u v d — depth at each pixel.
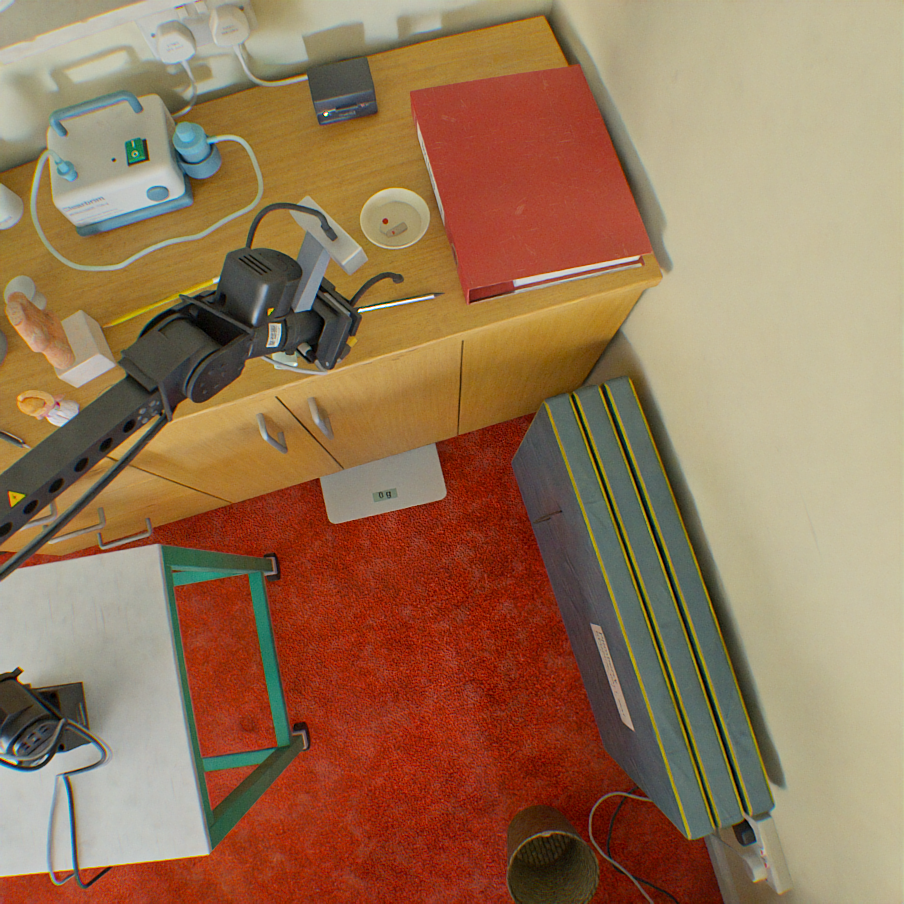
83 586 0.938
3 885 1.521
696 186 0.778
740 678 1.102
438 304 0.895
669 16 0.699
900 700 0.659
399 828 1.561
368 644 1.645
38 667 0.915
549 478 1.267
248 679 1.628
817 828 0.936
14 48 0.546
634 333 1.134
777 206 0.637
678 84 0.735
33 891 1.520
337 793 1.576
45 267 0.910
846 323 0.592
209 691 1.622
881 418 0.582
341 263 0.636
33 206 0.786
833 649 0.775
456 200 0.868
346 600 1.665
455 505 1.708
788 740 0.969
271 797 1.574
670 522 1.082
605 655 1.233
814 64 0.516
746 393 0.821
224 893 1.527
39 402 0.772
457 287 0.900
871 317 0.555
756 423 0.819
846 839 0.850
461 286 0.900
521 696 1.621
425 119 0.892
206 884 1.531
